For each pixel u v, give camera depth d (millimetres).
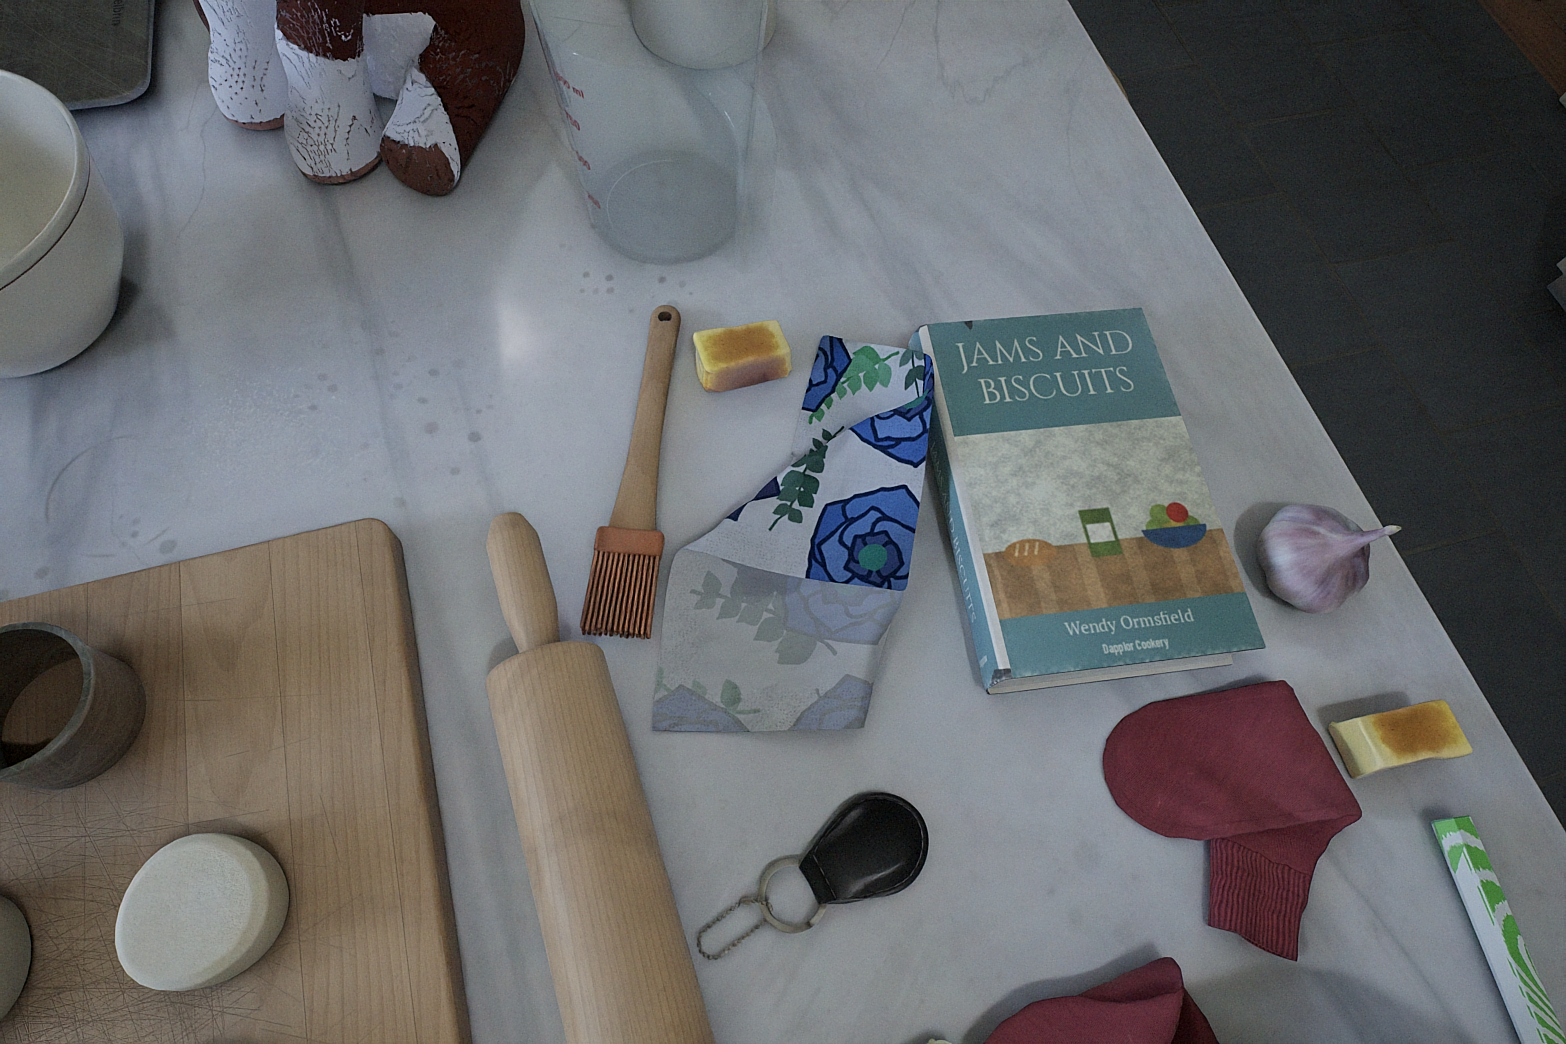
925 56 644
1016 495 462
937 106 623
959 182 595
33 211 514
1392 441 1620
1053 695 454
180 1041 355
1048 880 417
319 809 393
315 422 497
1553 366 1709
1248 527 499
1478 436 1634
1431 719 431
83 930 369
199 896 354
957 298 555
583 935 349
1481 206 1874
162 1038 355
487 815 416
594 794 371
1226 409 531
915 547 484
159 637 421
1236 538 496
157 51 607
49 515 466
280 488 479
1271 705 443
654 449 490
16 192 507
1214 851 419
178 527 467
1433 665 471
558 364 520
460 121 540
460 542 472
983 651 439
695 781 428
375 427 497
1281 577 459
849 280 557
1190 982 402
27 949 361
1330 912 418
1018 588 441
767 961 397
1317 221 1833
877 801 423
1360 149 1925
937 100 626
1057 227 583
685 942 370
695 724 437
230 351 513
